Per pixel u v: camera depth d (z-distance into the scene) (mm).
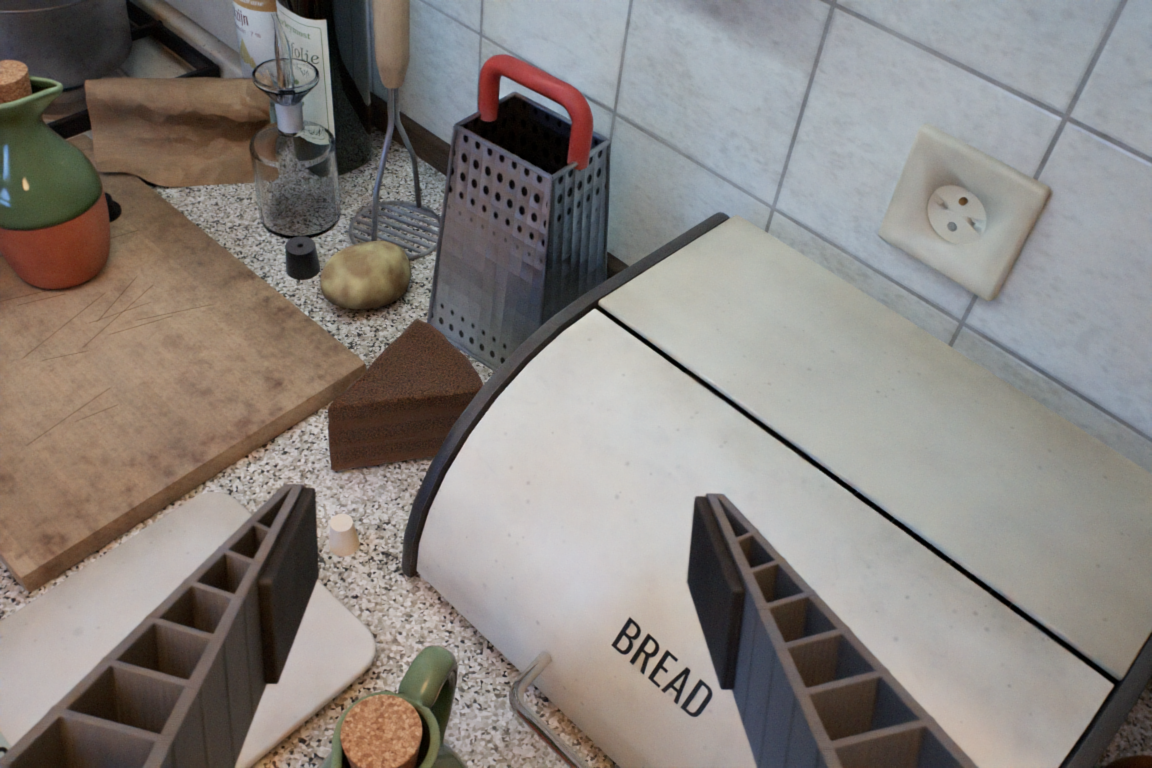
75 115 950
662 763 526
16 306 741
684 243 651
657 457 543
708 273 633
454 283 747
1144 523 526
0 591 602
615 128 766
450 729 573
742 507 523
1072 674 464
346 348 745
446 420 678
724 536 155
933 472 537
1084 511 528
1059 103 520
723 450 541
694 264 637
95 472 646
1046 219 557
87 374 702
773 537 512
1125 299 546
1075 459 553
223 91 873
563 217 666
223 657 121
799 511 518
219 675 119
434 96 909
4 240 706
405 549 620
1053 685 460
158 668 125
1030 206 551
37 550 602
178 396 697
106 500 632
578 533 544
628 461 546
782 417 554
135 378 704
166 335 735
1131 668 465
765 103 656
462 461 582
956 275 606
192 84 870
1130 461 557
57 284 744
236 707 127
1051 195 548
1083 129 518
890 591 491
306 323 758
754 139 677
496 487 570
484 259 712
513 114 710
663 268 632
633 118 747
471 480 579
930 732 109
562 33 756
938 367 594
